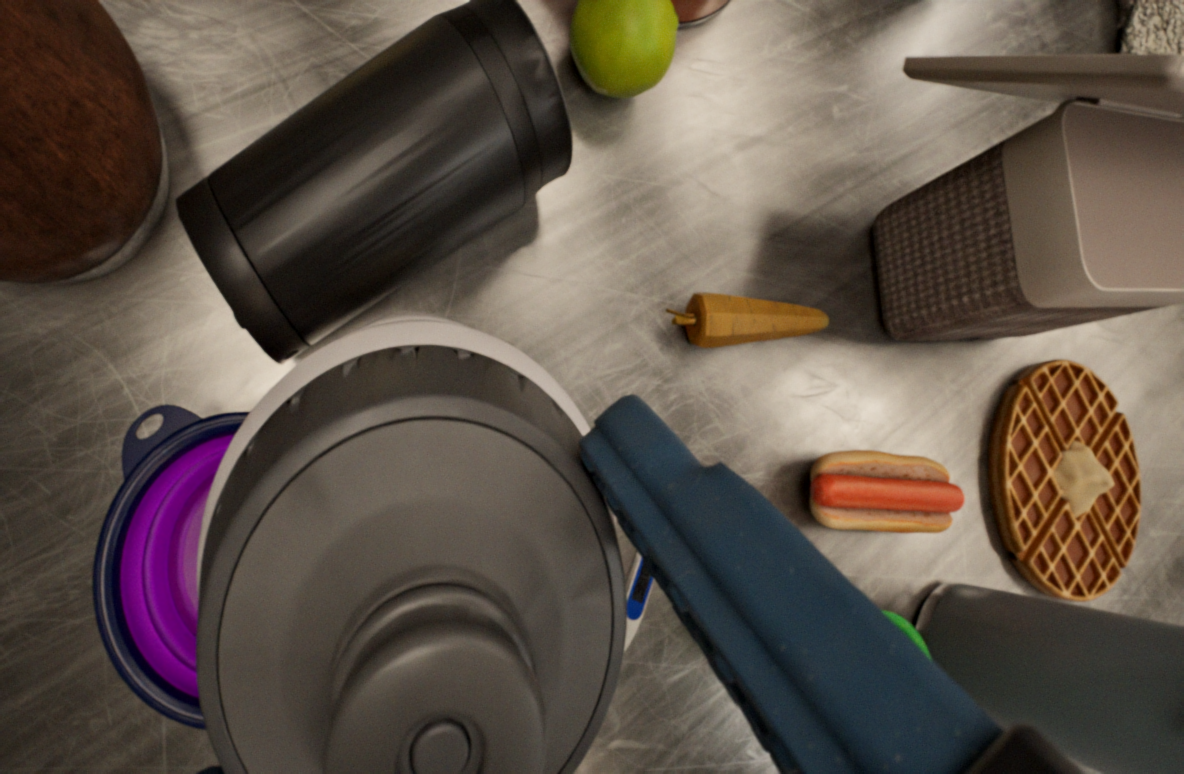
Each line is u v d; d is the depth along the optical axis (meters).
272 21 0.351
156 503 0.284
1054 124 0.319
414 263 0.305
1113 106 0.333
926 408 0.465
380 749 0.056
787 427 0.426
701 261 0.419
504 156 0.297
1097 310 0.374
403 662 0.056
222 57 0.341
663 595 0.386
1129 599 0.513
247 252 0.257
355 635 0.063
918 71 0.359
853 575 0.430
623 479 0.071
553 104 0.302
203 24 0.340
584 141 0.403
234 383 0.326
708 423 0.408
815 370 0.438
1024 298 0.344
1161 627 0.307
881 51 0.491
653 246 0.410
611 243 0.401
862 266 0.461
